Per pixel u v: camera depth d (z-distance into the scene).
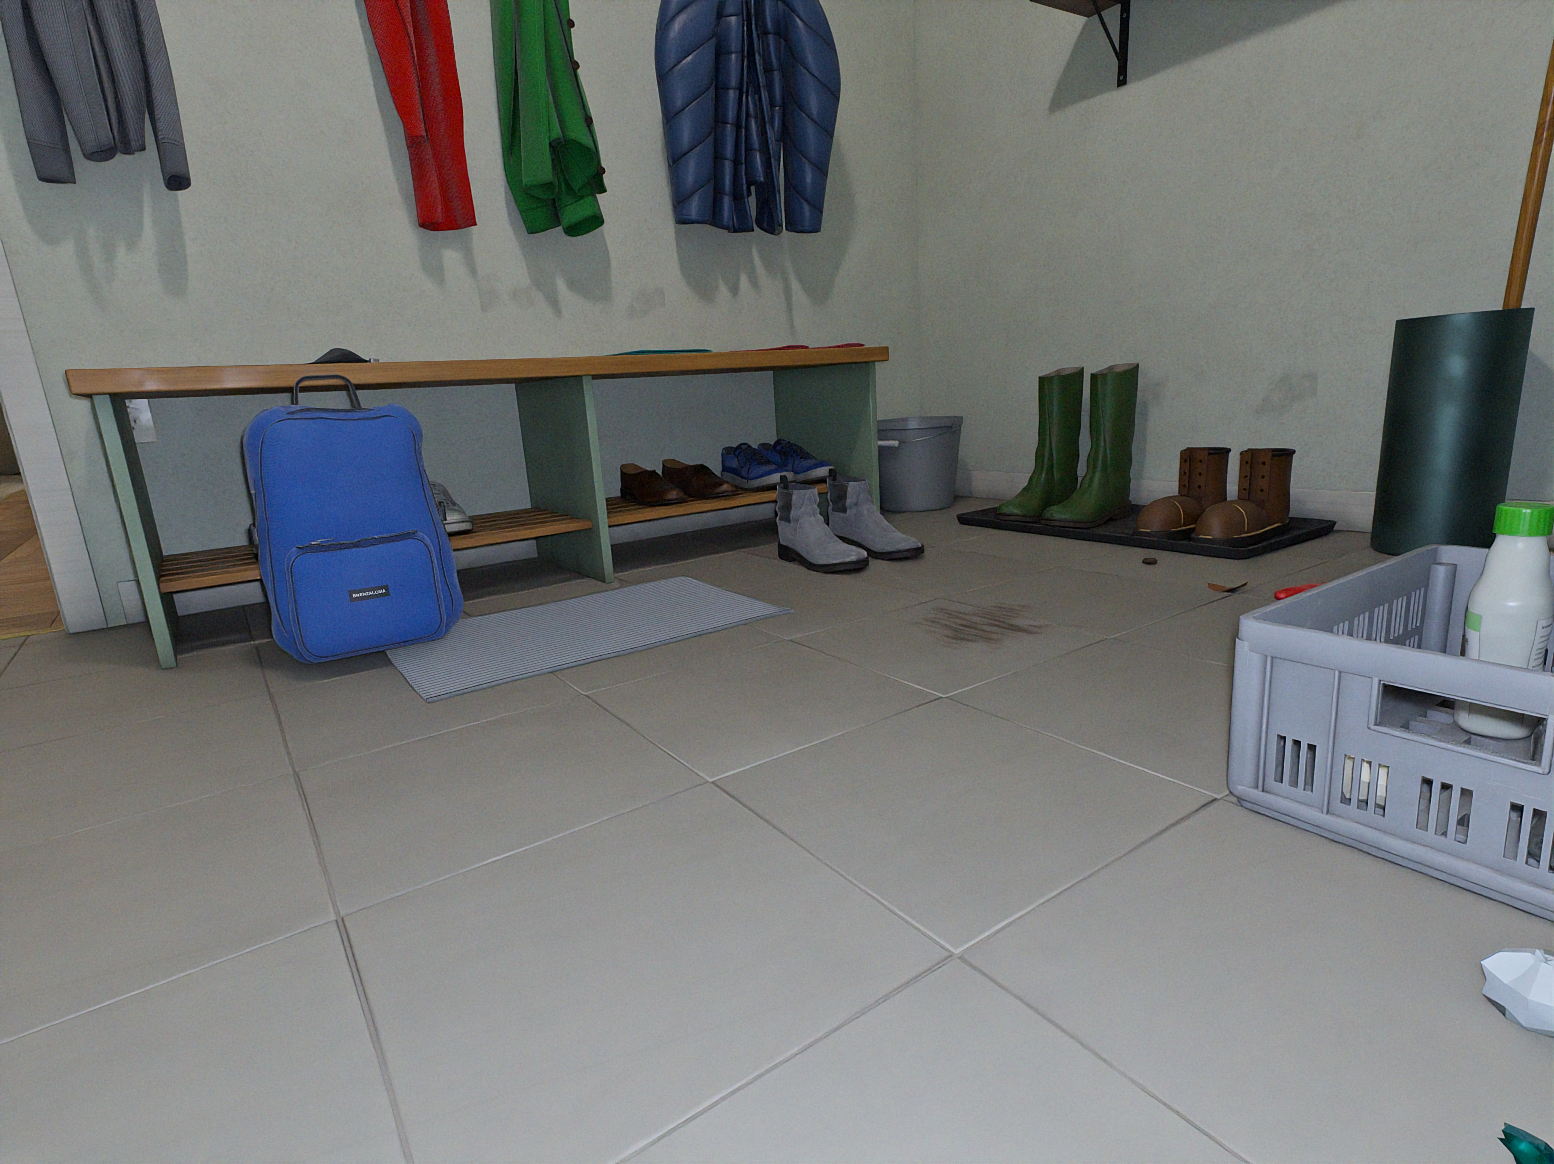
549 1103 0.470
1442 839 0.609
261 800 0.861
